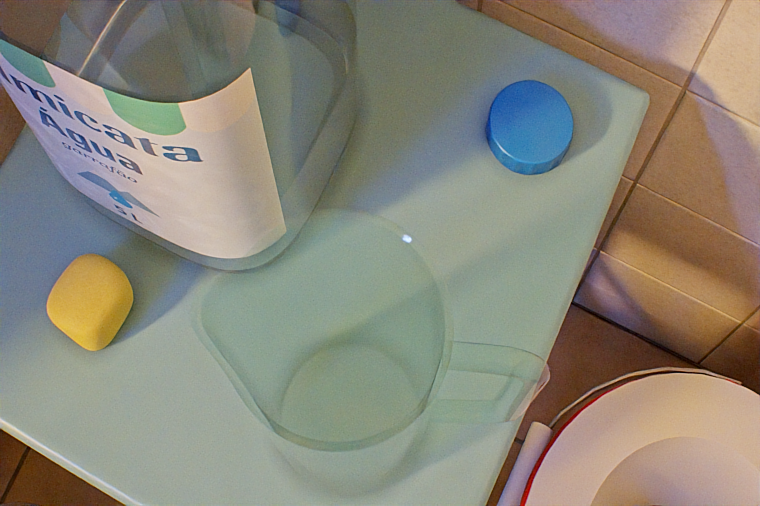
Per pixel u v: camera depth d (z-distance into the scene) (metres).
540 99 0.602
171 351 0.575
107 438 0.560
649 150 0.767
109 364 0.573
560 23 0.684
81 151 0.487
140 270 0.589
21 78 0.435
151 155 0.443
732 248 0.828
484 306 0.581
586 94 0.621
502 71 0.626
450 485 0.552
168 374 0.571
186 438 0.560
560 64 0.627
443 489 0.551
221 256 0.550
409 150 0.610
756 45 0.599
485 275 0.587
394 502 0.549
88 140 0.465
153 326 0.579
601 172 0.605
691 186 0.778
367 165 0.608
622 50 0.675
